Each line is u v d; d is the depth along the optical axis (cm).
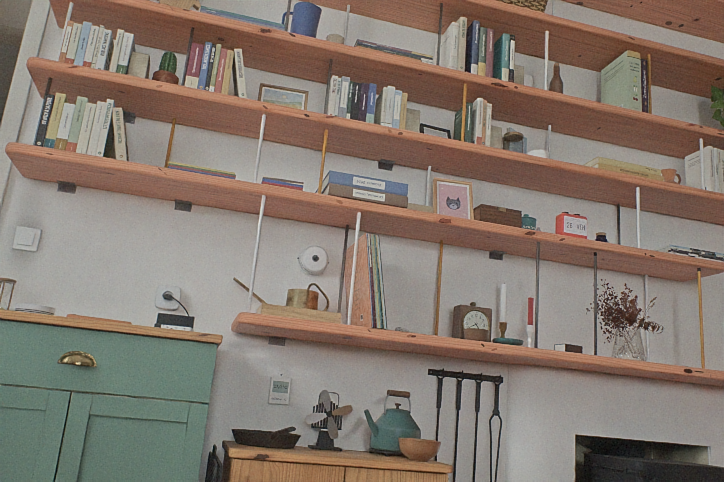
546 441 242.8
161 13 224.6
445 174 268.5
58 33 240.0
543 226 275.0
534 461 240.9
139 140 238.8
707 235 296.3
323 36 268.4
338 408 224.7
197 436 187.4
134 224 231.6
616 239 283.0
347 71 251.7
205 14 227.8
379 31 275.8
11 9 248.3
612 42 277.0
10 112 227.1
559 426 245.4
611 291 251.5
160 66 231.1
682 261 256.6
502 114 274.9
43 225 223.6
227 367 228.7
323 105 261.3
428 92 262.1
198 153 243.5
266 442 203.8
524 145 275.2
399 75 251.1
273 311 206.5
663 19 311.3
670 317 281.1
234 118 233.6
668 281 285.1
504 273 265.2
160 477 183.2
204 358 192.8
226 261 237.1
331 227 250.4
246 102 224.2
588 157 289.0
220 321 231.7
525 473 240.4
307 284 242.9
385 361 244.0
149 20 229.4
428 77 250.6
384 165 262.0
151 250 231.1
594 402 251.5
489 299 260.8
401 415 222.9
